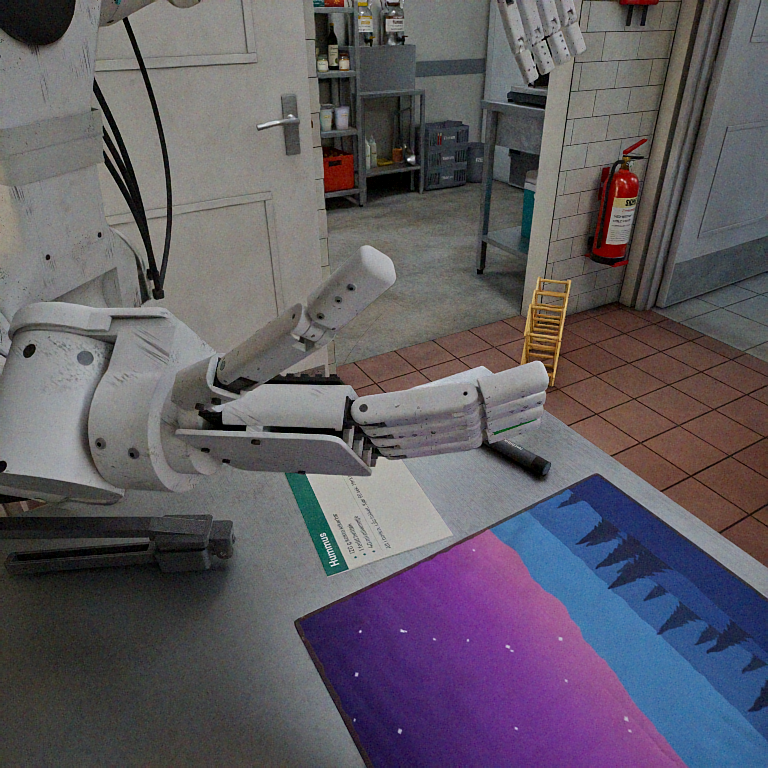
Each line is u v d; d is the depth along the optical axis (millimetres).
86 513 494
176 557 430
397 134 4919
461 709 349
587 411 2181
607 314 2882
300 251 1783
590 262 2773
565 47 590
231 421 269
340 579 433
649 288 2860
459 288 3176
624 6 2203
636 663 372
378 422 259
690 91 2386
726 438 2032
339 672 370
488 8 4798
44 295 596
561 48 590
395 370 2450
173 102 1423
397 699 355
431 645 386
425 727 341
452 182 5019
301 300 1862
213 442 280
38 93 528
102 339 316
